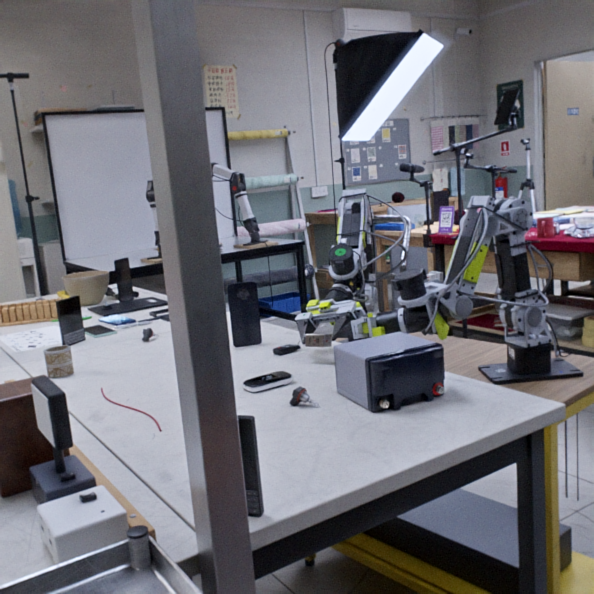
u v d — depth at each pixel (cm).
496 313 425.8
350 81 382.0
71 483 93.7
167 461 110.6
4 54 473.7
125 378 160.6
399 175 678.3
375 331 145.6
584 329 338.7
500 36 696.4
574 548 208.0
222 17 558.8
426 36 358.5
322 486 97.0
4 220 321.6
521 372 156.9
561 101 691.4
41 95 488.3
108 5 508.3
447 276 152.4
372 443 110.3
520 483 123.0
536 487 121.4
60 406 91.4
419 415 120.6
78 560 71.0
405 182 685.1
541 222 341.5
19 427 102.4
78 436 125.5
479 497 193.2
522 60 679.2
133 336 204.5
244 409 131.9
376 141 657.9
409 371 123.7
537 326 155.4
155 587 69.5
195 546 84.2
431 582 173.9
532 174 692.1
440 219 398.6
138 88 527.4
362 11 610.0
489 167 355.5
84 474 96.2
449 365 172.5
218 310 74.2
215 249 73.2
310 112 615.0
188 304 72.2
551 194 697.6
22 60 480.3
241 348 178.7
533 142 684.2
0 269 322.6
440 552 176.8
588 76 713.3
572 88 699.7
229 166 523.2
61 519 83.6
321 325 534.2
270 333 192.5
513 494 244.1
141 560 72.9
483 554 166.1
